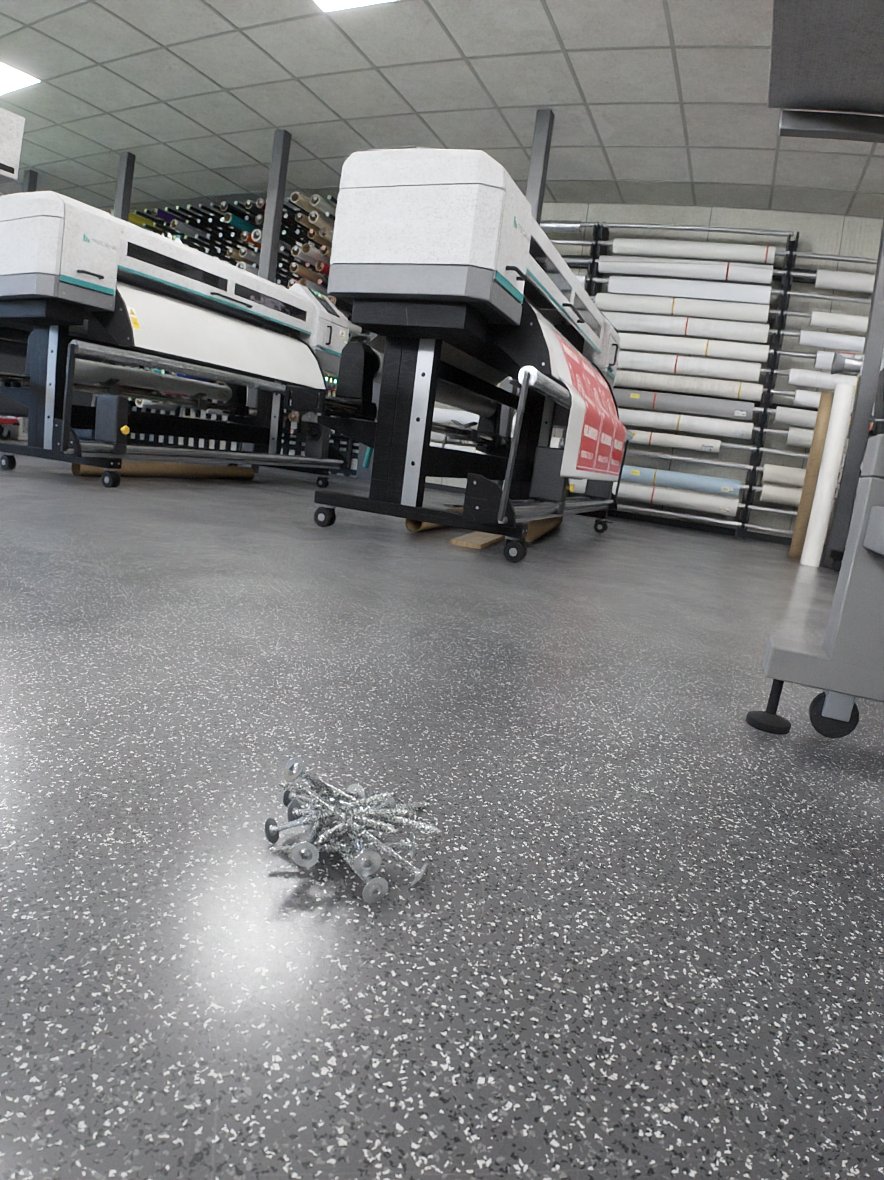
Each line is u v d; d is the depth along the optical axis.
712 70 3.367
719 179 4.733
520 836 0.633
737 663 1.386
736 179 4.677
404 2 3.150
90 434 5.204
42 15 3.275
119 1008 0.375
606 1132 0.337
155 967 0.412
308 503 3.537
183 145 5.267
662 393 5.367
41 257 2.681
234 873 0.522
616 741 0.893
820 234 4.988
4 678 0.818
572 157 4.784
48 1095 0.307
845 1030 0.421
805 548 3.830
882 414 3.643
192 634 1.105
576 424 2.608
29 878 0.472
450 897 0.530
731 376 5.148
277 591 1.484
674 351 5.291
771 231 4.889
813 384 4.932
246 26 3.469
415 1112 0.339
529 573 2.195
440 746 0.807
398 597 1.584
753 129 3.918
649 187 5.100
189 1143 0.300
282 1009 0.397
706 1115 0.351
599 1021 0.418
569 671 1.178
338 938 0.467
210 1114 0.318
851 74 0.718
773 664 0.976
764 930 0.528
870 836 0.704
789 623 1.919
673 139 4.252
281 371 4.124
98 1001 0.376
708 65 3.327
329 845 0.549
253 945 0.448
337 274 2.168
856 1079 0.378
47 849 0.509
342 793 0.593
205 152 5.394
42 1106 0.300
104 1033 0.355
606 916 0.529
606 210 5.582
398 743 0.800
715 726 0.997
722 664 1.362
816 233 4.998
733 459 5.500
